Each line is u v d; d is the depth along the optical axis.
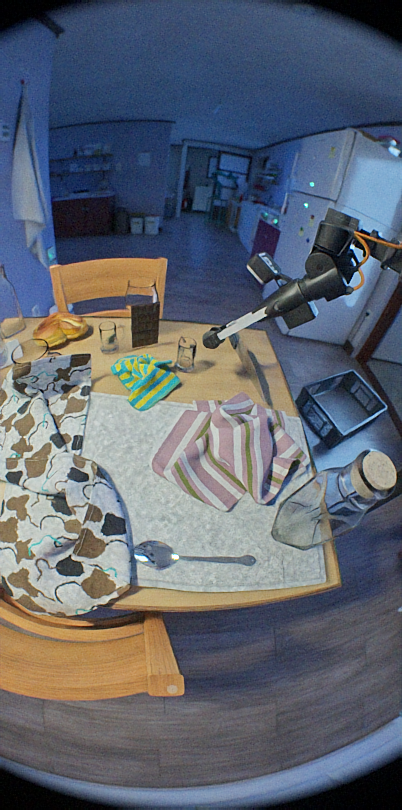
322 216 1.317
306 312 0.358
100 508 0.325
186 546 0.332
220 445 0.423
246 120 2.179
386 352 2.053
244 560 0.321
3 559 0.258
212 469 0.420
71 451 0.405
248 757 0.297
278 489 0.397
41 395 0.457
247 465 0.398
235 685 0.561
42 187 0.929
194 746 0.350
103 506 0.330
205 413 0.486
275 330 2.181
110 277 0.823
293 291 0.347
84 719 0.386
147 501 0.372
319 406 1.380
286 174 3.036
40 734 0.274
